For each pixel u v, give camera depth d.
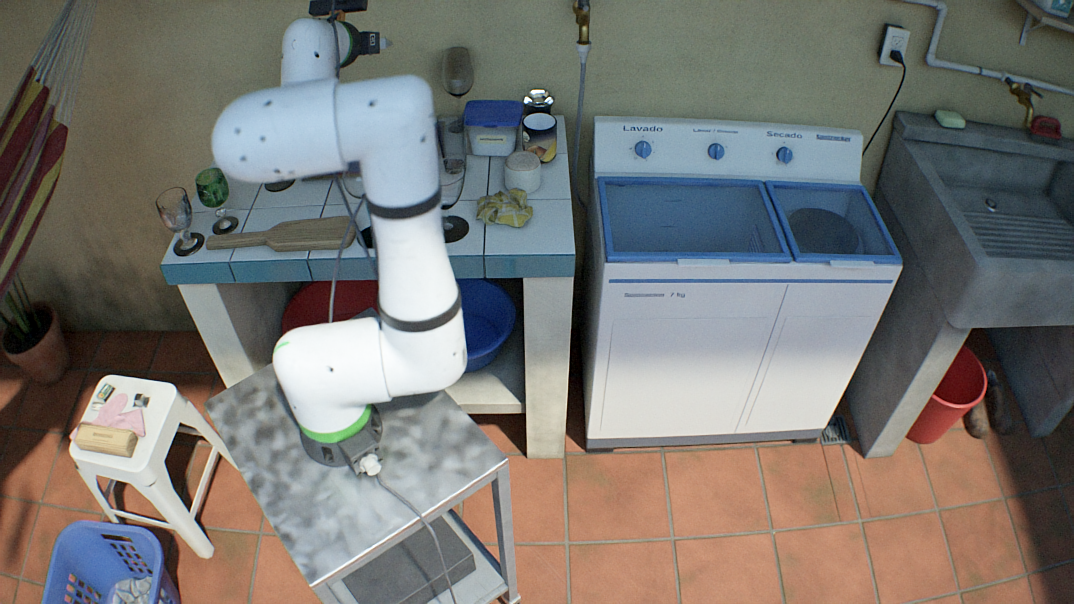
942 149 1.845
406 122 0.853
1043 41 1.578
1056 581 1.716
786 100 1.816
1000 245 1.657
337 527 1.133
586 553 1.922
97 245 2.143
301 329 1.104
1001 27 1.570
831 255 1.573
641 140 1.764
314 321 2.131
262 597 1.796
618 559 1.907
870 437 2.061
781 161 1.768
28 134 1.336
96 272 2.237
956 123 1.750
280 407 1.298
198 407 2.239
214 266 1.484
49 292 2.304
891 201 1.896
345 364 1.070
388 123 0.846
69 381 2.292
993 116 1.798
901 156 1.806
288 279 1.519
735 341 1.770
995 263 1.447
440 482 1.198
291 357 1.063
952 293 1.572
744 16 1.636
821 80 1.763
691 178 1.760
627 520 1.991
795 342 1.778
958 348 1.699
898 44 1.612
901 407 1.892
